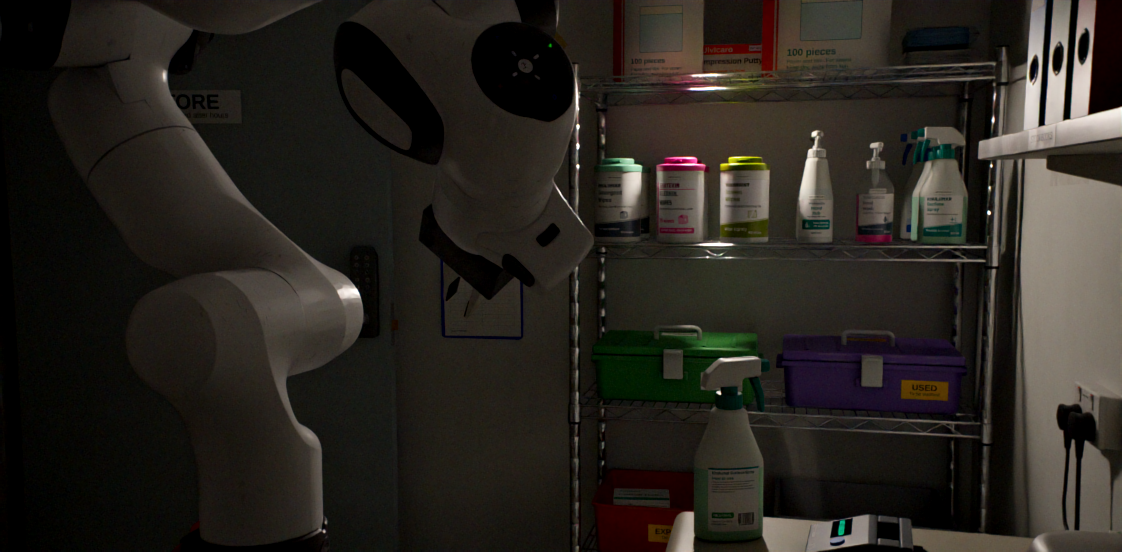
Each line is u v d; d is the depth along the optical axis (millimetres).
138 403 2608
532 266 731
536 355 2557
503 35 624
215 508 885
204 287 822
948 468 2343
